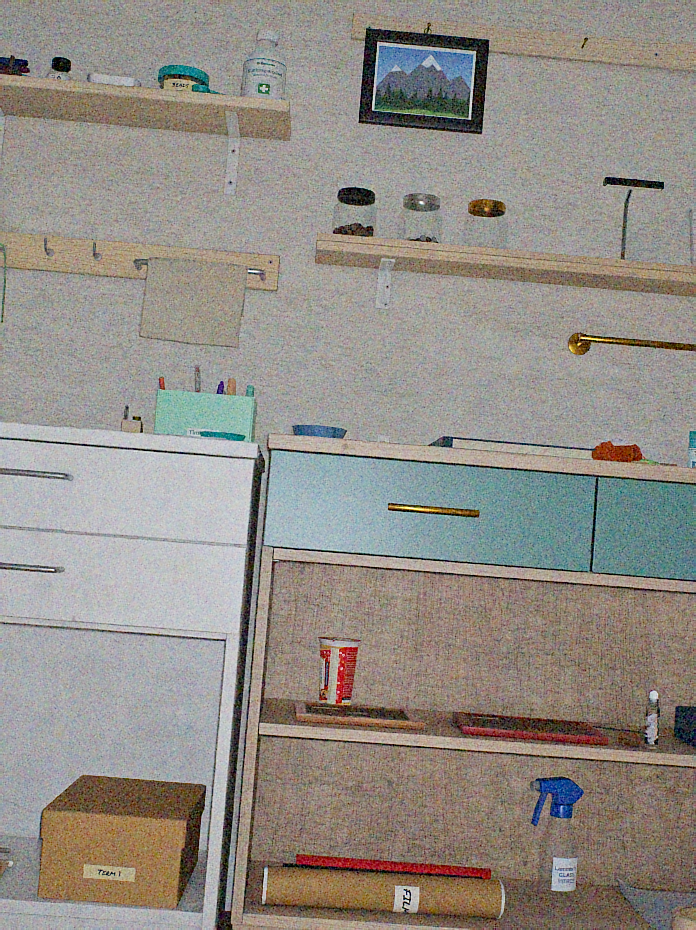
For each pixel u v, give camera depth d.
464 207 2.130
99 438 1.685
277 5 2.140
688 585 1.789
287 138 2.110
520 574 1.780
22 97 2.012
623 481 1.775
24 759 2.016
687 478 1.773
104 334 2.091
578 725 1.922
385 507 1.759
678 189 2.147
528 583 2.072
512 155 2.139
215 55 2.130
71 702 2.025
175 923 1.676
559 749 1.766
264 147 2.123
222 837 1.682
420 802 2.041
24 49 2.118
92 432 1.685
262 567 1.764
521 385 2.114
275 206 2.117
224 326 2.029
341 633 2.054
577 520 1.769
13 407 2.077
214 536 1.684
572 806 1.949
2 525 1.675
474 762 2.049
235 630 1.677
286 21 2.139
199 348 2.096
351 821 2.035
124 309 2.095
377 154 2.130
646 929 1.810
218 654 2.040
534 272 2.048
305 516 1.754
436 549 1.758
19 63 2.001
